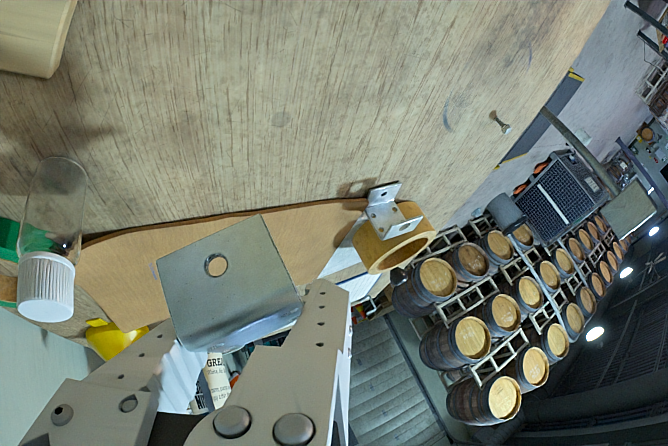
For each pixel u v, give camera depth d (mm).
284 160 196
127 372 52
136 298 253
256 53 122
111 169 132
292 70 139
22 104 72
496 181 3315
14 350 165
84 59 79
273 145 180
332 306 86
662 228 7970
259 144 174
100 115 105
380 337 5766
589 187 3200
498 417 2449
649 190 8454
